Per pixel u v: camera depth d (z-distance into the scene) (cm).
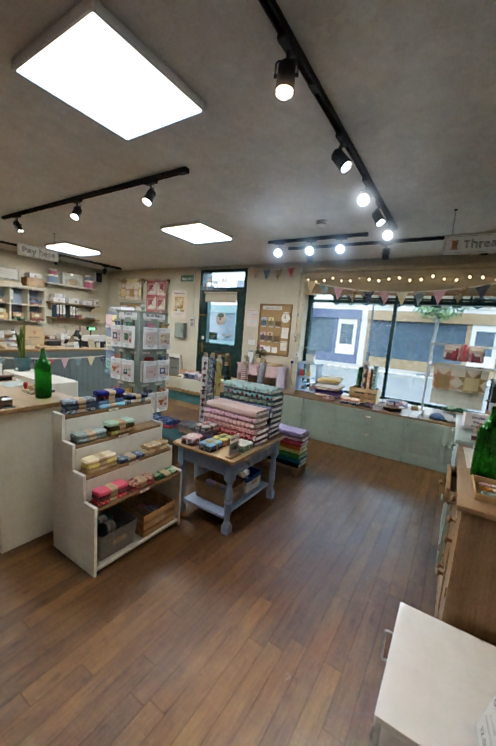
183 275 640.4
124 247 497.1
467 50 120.3
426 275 414.9
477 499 121.6
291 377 532.5
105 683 129.1
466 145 177.4
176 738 113.7
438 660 106.2
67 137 200.6
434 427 367.0
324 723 121.5
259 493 288.0
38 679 128.6
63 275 666.4
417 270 420.3
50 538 209.6
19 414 190.1
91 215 352.1
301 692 131.3
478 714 91.5
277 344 540.2
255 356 566.7
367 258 447.1
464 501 120.4
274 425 264.8
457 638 114.7
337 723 121.8
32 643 142.4
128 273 730.8
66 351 510.2
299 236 369.5
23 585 172.1
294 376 529.4
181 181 250.3
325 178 227.4
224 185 251.4
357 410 412.1
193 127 180.4
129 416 224.3
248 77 141.4
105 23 116.1
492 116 153.6
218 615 163.3
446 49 120.5
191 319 636.3
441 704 93.3
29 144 212.6
